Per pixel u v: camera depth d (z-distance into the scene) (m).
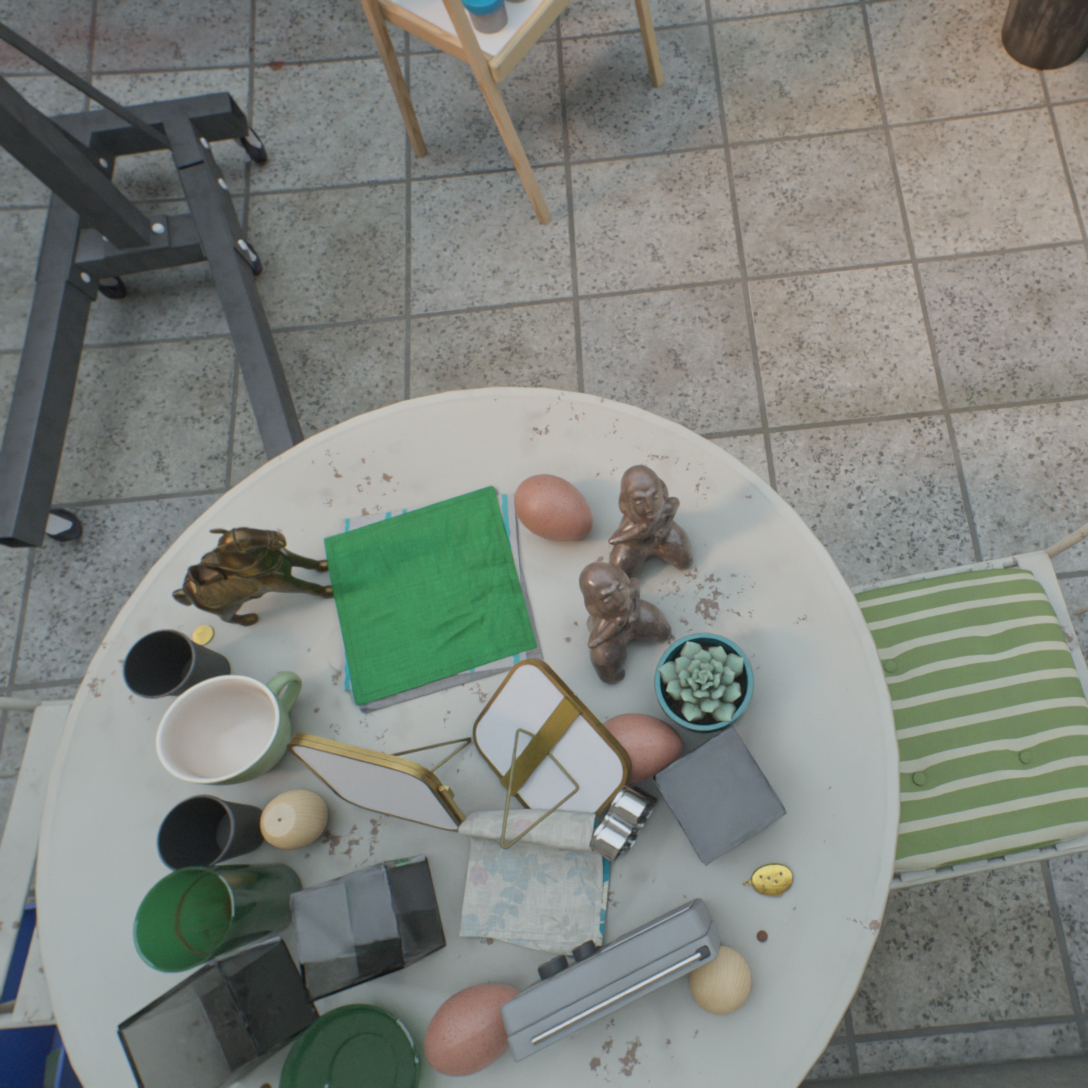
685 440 0.692
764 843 0.595
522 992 0.513
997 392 1.500
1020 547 1.410
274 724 0.574
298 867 0.602
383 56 1.463
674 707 0.575
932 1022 1.199
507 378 1.547
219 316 1.613
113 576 1.456
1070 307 1.547
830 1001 0.562
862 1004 1.209
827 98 1.718
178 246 1.488
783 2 1.800
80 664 1.409
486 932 0.578
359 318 1.600
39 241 1.675
